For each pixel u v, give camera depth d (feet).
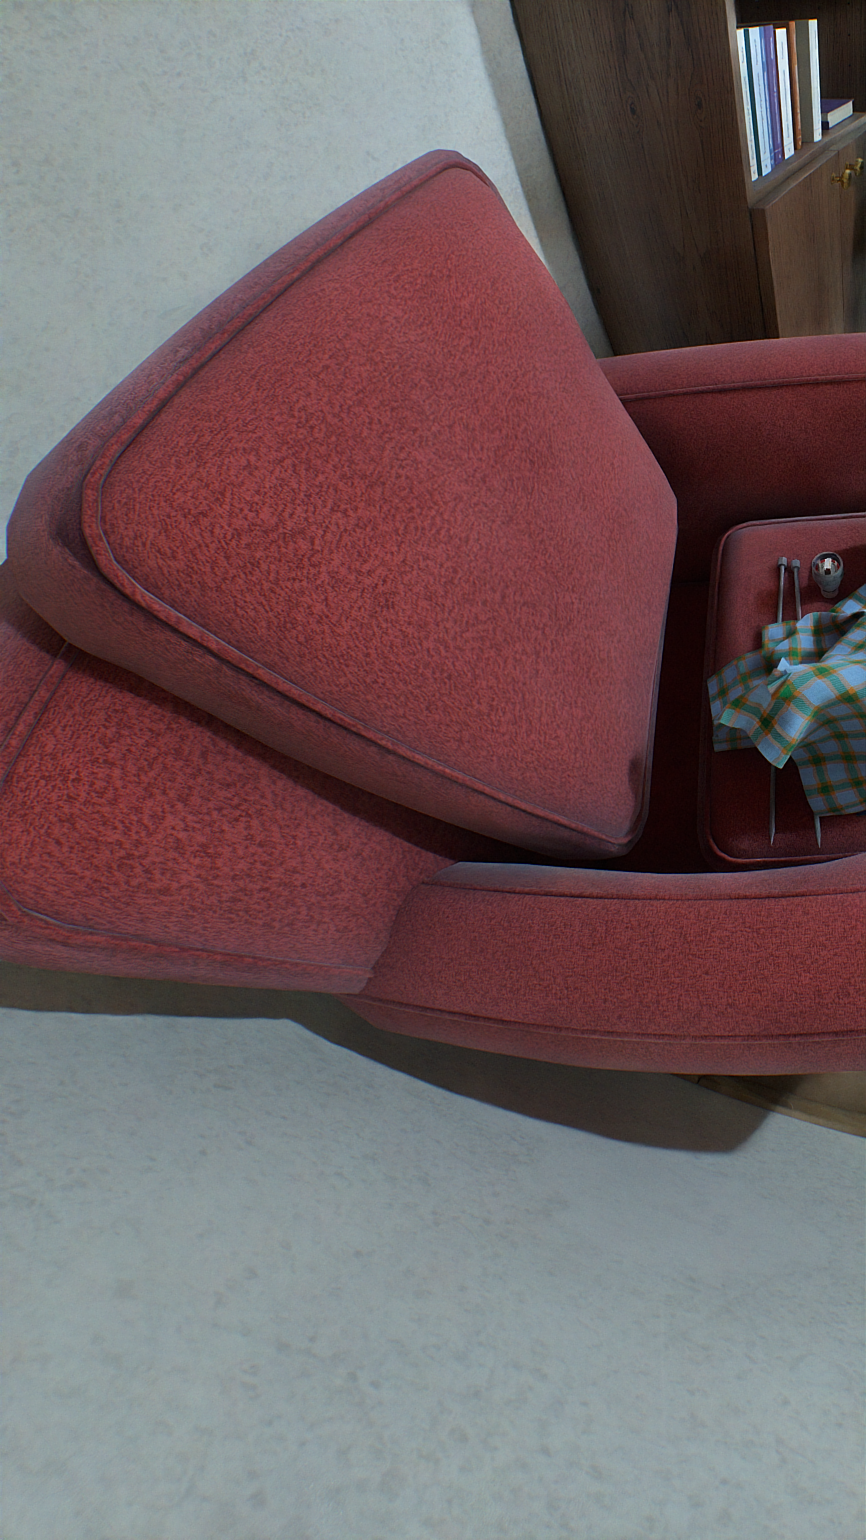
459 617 0.845
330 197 1.257
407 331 0.819
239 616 0.499
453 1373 0.297
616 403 1.557
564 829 1.092
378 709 0.694
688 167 2.074
